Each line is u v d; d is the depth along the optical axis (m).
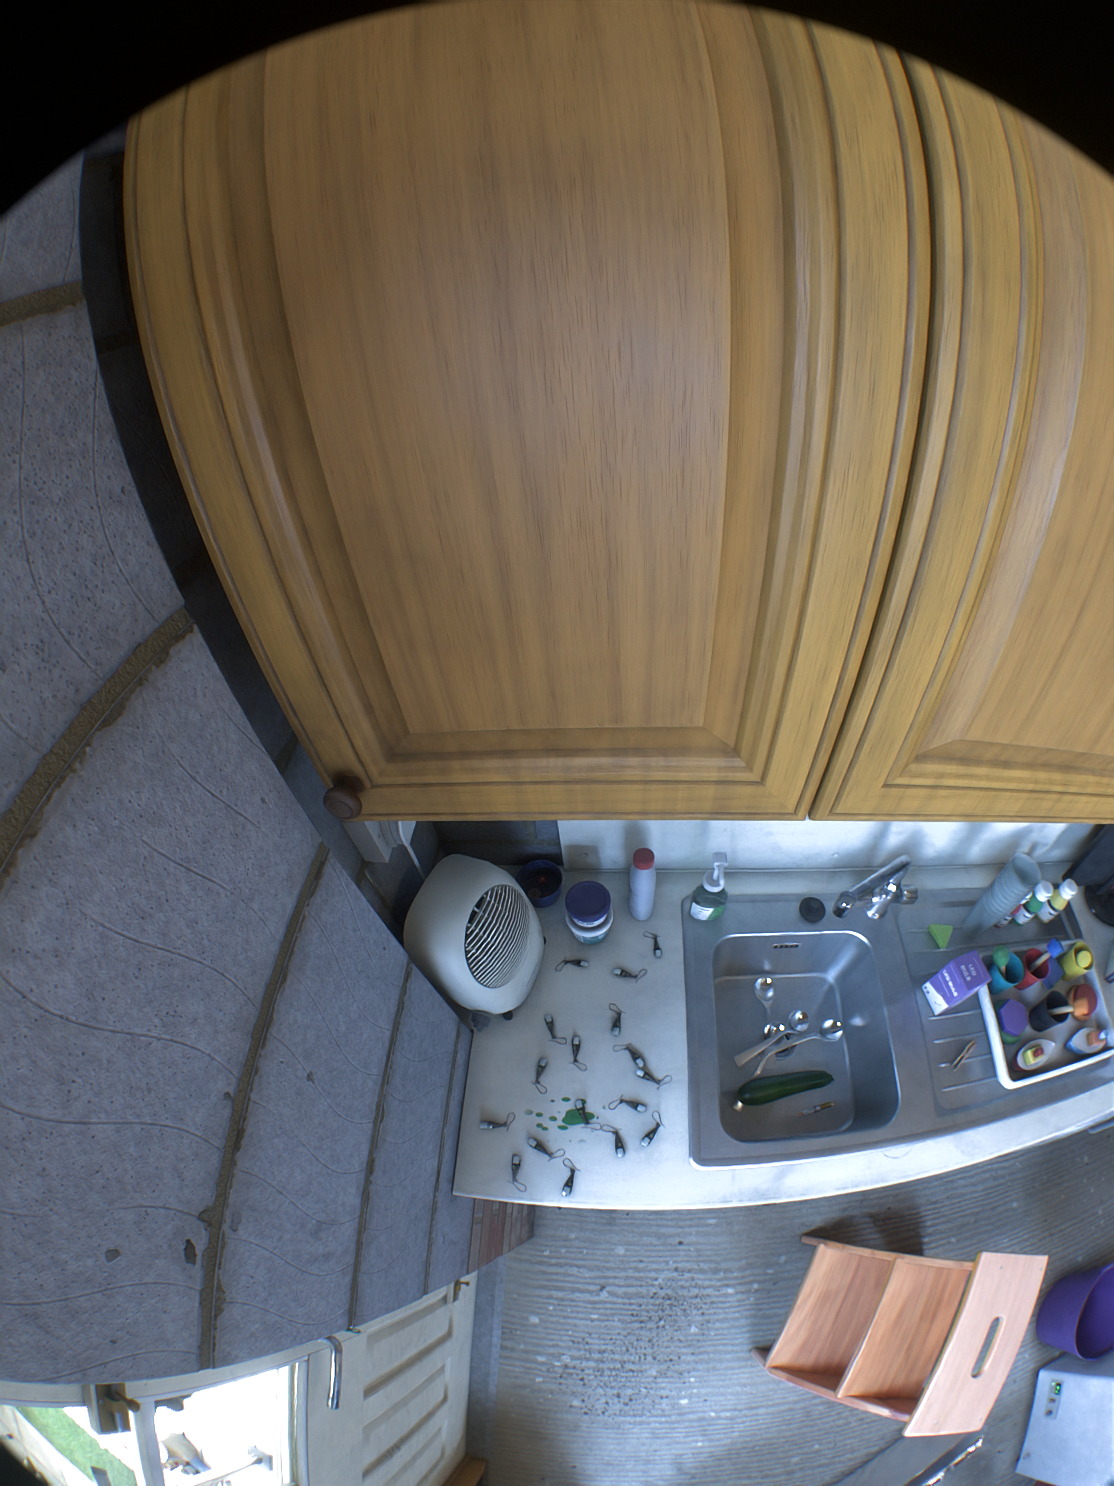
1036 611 0.220
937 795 0.353
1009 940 0.810
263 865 0.320
